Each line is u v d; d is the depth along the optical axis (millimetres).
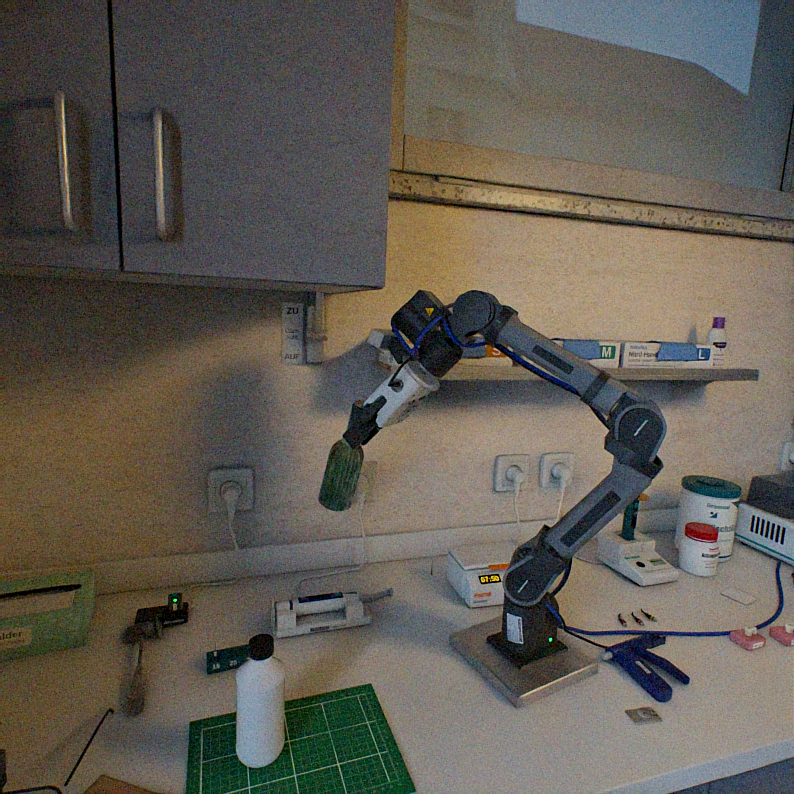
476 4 1164
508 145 1239
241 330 974
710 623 952
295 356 1010
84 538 948
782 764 734
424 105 1164
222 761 617
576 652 821
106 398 923
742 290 1333
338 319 1027
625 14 1279
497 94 1211
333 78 648
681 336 1297
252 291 969
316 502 1072
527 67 1223
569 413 1231
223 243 639
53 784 585
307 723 677
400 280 1053
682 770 641
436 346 786
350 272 692
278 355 1002
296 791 583
